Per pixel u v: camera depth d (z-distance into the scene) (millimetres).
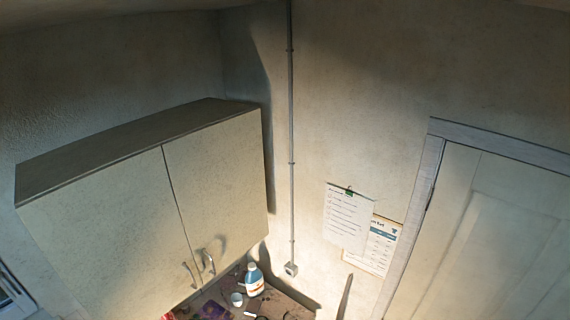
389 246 918
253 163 1006
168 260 799
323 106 893
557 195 492
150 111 944
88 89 736
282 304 1383
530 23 416
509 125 532
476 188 647
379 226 916
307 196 1115
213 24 1038
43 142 661
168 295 833
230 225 1000
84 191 538
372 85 748
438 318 889
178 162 740
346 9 700
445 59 584
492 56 504
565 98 418
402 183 803
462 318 811
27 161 617
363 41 710
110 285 643
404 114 718
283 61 925
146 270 737
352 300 1189
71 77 680
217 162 861
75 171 554
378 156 827
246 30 977
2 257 597
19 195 455
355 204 951
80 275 563
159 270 778
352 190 948
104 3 475
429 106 660
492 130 567
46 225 475
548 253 540
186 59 997
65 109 693
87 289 585
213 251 962
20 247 647
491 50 500
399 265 911
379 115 771
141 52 843
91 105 760
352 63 761
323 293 1322
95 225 578
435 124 655
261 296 1436
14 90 552
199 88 1090
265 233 1210
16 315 683
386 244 924
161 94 960
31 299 739
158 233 744
